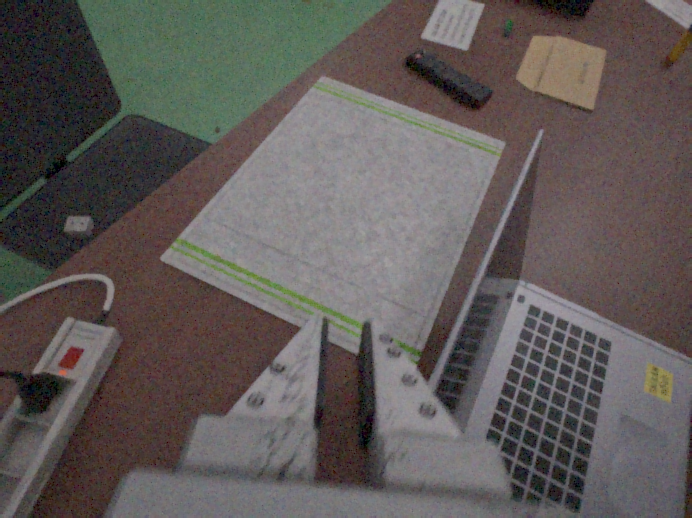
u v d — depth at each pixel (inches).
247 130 29.20
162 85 77.39
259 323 21.64
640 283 24.80
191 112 74.09
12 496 15.85
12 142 36.02
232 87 78.60
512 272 19.30
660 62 37.99
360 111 31.07
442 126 30.87
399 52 35.70
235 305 22.07
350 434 19.10
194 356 20.47
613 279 24.80
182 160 42.99
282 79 81.02
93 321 21.02
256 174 26.97
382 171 27.96
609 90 35.06
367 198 26.60
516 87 34.29
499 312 18.75
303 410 3.64
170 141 44.34
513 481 17.94
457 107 32.32
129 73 78.50
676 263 25.80
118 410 18.90
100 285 22.10
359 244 24.66
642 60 37.94
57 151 40.25
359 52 35.25
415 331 21.97
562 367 20.84
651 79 36.41
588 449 18.85
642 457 18.86
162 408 19.08
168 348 20.58
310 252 24.10
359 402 4.42
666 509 17.80
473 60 35.90
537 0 41.99
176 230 24.31
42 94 37.25
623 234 26.73
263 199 25.92
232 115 74.48
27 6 33.50
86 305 21.44
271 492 2.59
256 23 90.67
